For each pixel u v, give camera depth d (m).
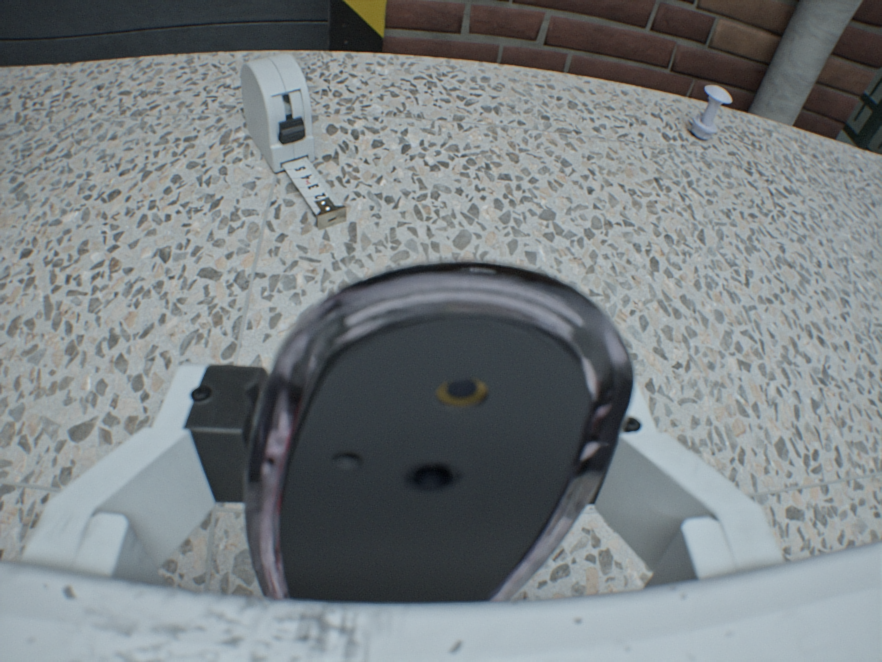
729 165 0.417
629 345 0.289
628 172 0.383
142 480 0.070
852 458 0.263
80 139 0.338
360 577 0.083
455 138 0.377
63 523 0.060
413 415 0.054
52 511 0.061
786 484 0.249
